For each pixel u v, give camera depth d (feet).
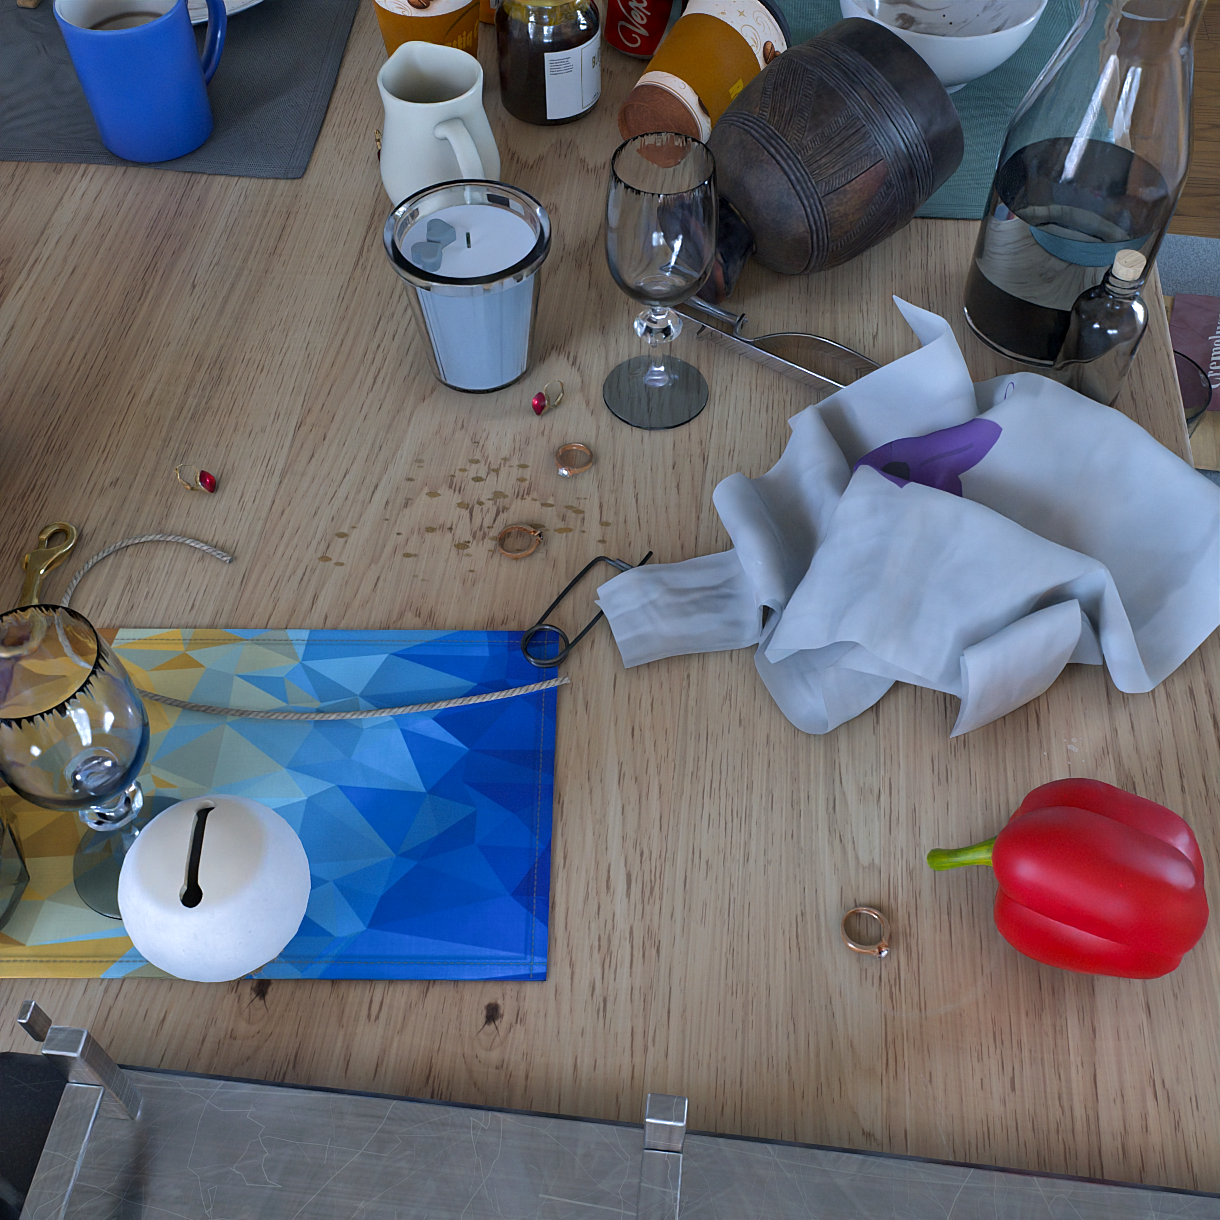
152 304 2.783
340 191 2.999
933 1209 1.672
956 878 2.023
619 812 2.091
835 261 2.694
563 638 2.266
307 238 2.905
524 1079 1.852
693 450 2.537
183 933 1.662
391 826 2.070
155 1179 1.698
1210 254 4.318
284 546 2.406
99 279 2.829
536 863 2.032
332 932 1.970
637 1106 1.830
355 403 2.614
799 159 2.536
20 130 3.123
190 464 2.522
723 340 2.686
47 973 1.937
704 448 2.539
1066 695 2.212
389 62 2.711
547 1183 1.691
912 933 1.972
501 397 2.621
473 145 2.611
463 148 2.603
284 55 3.298
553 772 2.124
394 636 2.279
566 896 2.009
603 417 2.588
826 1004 1.911
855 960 1.949
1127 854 1.785
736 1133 1.808
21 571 2.375
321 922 1.979
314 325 2.744
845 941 1.953
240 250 2.883
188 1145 1.721
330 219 2.942
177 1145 1.721
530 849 2.046
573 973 1.939
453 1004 1.914
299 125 3.130
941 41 2.943
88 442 2.556
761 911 1.993
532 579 2.359
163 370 2.670
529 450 2.539
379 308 2.773
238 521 2.440
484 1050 1.875
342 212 2.956
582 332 2.728
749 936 1.971
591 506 2.457
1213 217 6.803
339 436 2.563
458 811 2.085
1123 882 1.768
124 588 2.352
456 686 2.220
